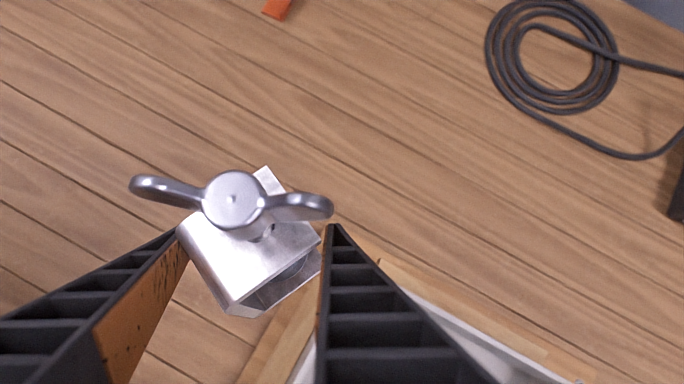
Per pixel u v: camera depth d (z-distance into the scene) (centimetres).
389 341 9.3
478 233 40.2
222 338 36.5
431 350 8.0
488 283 39.2
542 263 40.0
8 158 38.4
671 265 40.9
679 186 41.6
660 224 41.7
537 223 40.8
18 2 41.7
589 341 38.8
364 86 42.5
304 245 12.6
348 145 41.1
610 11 46.7
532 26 44.8
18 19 41.3
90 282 11.3
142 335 11.1
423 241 39.6
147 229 38.0
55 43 41.1
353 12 44.2
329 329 9.1
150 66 41.3
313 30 43.5
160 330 36.3
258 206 10.0
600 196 41.9
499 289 39.2
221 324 36.7
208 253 12.5
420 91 42.9
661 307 40.0
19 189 37.9
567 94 43.4
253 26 43.1
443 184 41.0
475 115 42.8
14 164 38.3
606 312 39.5
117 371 9.9
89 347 9.0
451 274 39.2
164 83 41.0
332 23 43.8
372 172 40.7
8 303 35.8
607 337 39.0
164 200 10.4
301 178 40.0
